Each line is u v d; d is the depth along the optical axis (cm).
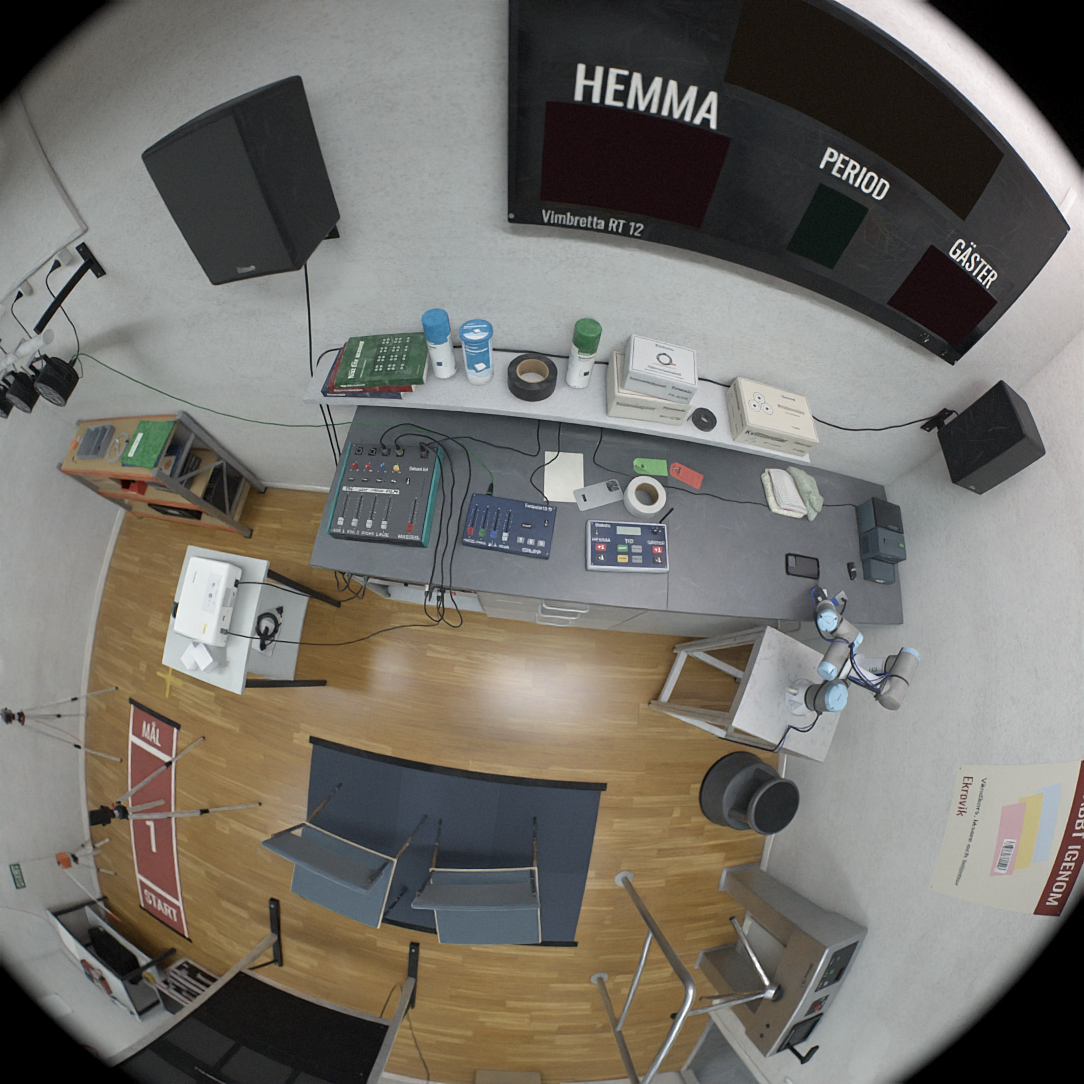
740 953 128.0
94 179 34.3
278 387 131.1
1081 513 33.0
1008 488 65.9
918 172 25.4
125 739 167.2
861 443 113.4
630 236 62.4
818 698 95.4
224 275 51.7
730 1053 87.8
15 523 117.9
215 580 118.6
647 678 194.2
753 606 116.6
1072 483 36.6
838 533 125.4
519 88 36.9
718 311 82.2
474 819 169.6
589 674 195.1
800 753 103.5
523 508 121.5
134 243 59.9
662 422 99.6
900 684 70.5
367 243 75.2
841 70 16.8
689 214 54.7
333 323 100.7
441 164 56.6
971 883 33.2
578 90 36.2
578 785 176.0
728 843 161.9
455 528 124.0
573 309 91.0
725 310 81.3
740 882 139.3
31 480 128.8
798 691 105.6
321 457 184.6
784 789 135.9
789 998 60.1
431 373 104.3
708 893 151.4
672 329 91.3
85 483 162.5
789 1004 57.4
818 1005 49.3
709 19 18.5
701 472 131.8
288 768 173.9
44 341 51.4
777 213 48.4
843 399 97.0
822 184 39.0
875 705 120.3
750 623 139.1
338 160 53.7
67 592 165.2
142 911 117.6
